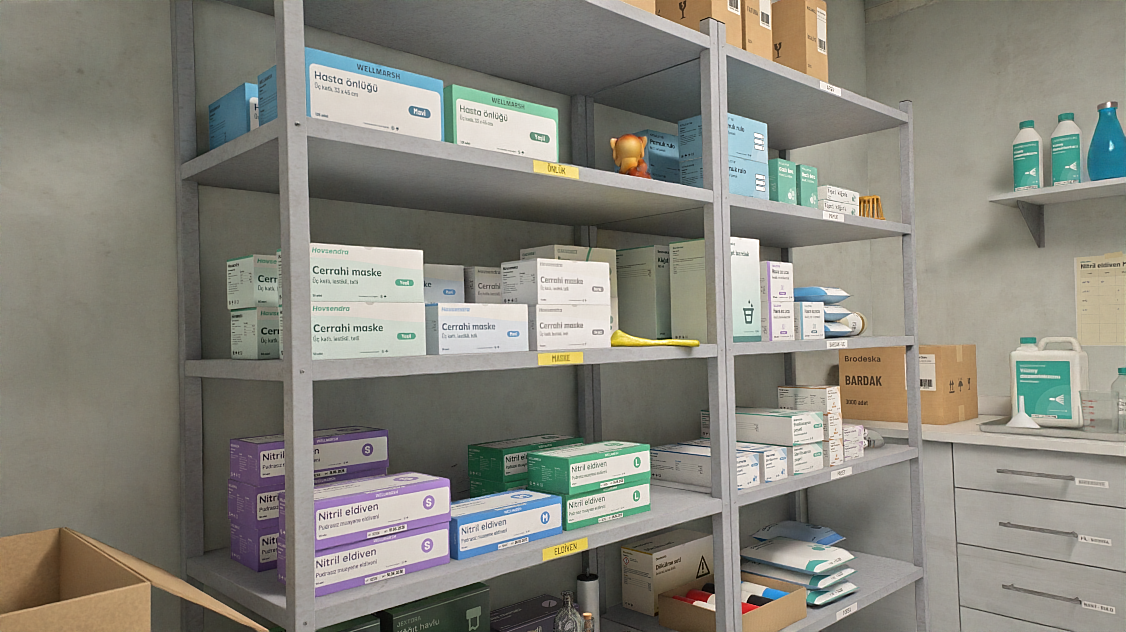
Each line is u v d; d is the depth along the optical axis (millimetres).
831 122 2422
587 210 1821
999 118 2919
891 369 2773
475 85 1895
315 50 1159
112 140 1364
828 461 2128
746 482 1860
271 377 1134
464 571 1271
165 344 1410
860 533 2700
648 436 2290
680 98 2129
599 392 2090
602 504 1555
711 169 1760
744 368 2631
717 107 1775
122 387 1363
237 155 1219
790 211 1978
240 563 1339
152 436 1392
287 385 1092
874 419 2818
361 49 1691
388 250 1244
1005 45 2906
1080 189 2518
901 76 3173
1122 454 2157
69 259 1316
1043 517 2309
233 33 1508
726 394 1773
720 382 1754
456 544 1318
